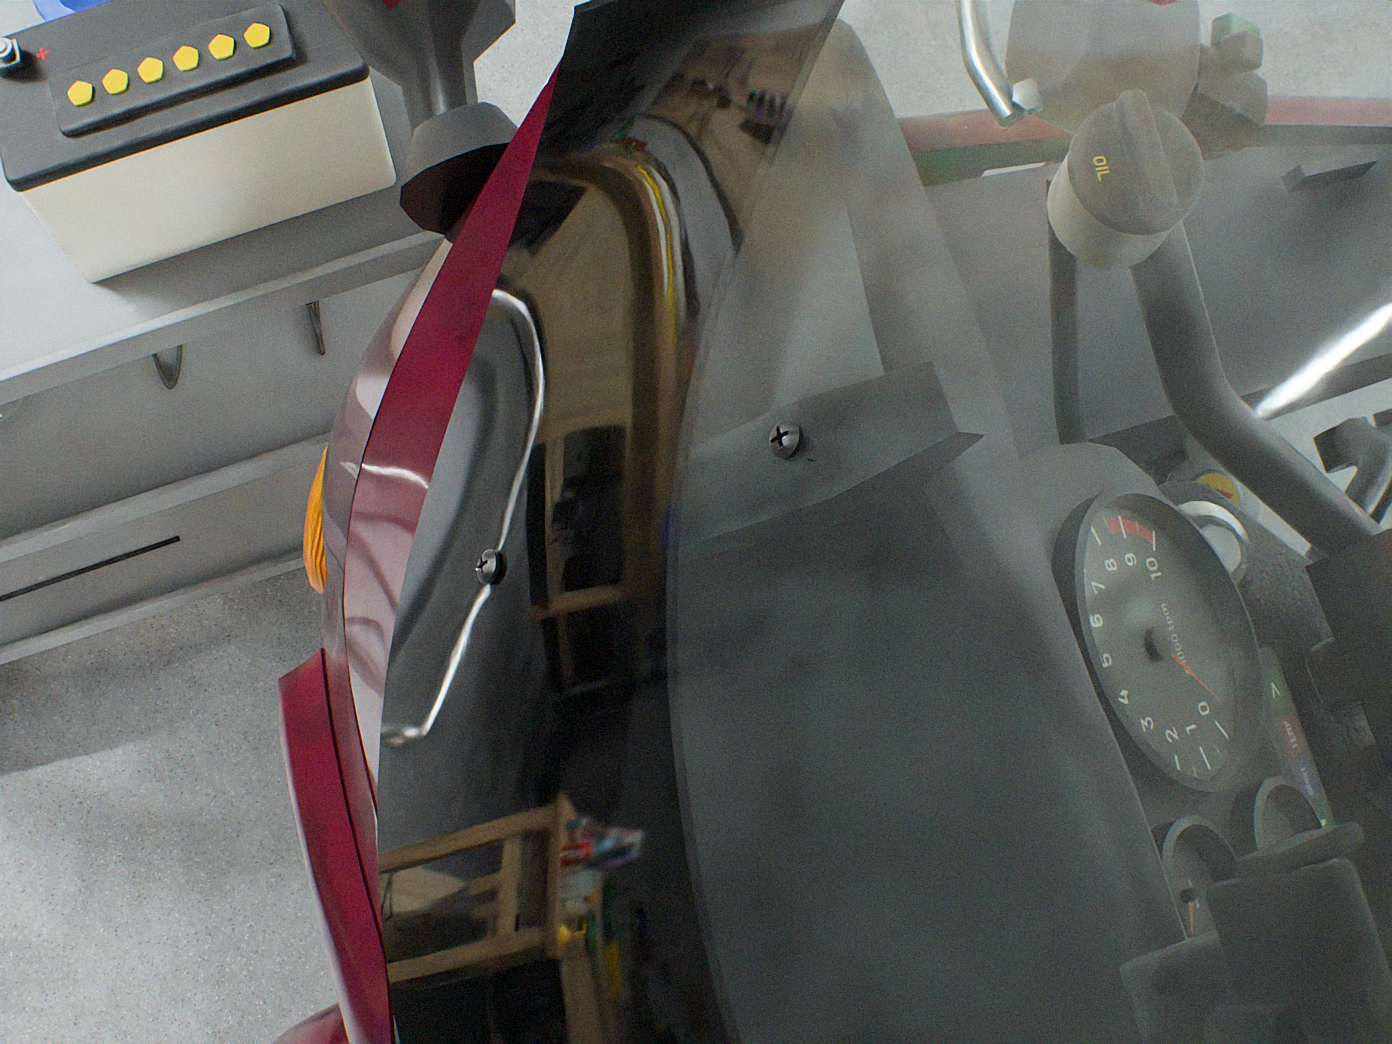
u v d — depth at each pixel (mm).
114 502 1307
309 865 748
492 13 669
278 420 1344
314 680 741
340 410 723
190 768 1746
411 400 637
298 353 1355
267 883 1727
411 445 637
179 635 1771
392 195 1055
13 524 1322
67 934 1710
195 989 1704
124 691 1758
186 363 1351
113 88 891
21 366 1006
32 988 1698
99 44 905
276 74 904
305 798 743
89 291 1038
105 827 1732
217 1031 1697
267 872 1729
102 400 1343
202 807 1739
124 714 1754
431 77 657
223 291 1041
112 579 1628
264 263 1045
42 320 1034
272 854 1733
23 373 1006
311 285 1031
